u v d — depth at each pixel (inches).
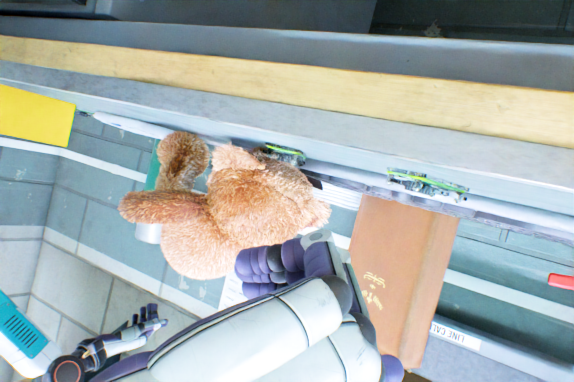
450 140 8.02
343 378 5.61
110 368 5.06
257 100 10.24
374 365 6.00
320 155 15.52
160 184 22.74
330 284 5.76
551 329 30.22
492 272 32.29
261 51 12.28
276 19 23.92
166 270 48.38
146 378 4.88
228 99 10.68
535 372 27.16
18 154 54.94
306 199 18.39
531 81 8.88
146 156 51.35
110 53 13.13
